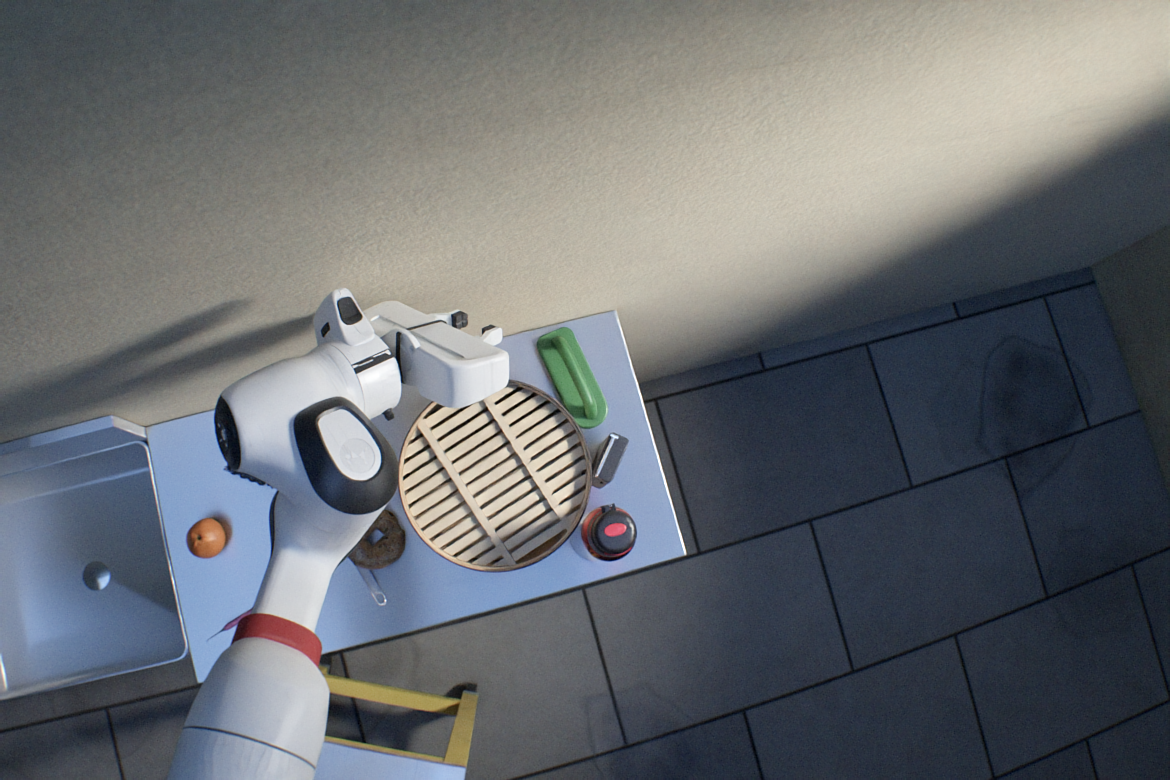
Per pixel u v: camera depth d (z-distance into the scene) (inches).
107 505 56.37
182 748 23.77
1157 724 83.98
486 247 37.65
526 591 50.32
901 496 86.71
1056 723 83.13
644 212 38.72
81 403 42.43
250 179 25.81
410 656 79.41
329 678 70.72
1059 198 57.10
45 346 33.57
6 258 25.50
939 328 90.93
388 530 49.41
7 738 74.09
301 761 24.51
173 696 76.54
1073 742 82.85
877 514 86.10
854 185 42.73
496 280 42.53
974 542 86.38
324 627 48.86
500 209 33.92
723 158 34.84
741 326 71.97
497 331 37.59
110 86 19.20
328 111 23.43
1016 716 82.96
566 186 33.46
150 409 47.29
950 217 54.38
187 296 33.21
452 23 21.08
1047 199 56.46
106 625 54.72
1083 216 65.43
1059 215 62.64
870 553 85.21
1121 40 32.25
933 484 87.27
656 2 22.54
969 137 39.78
